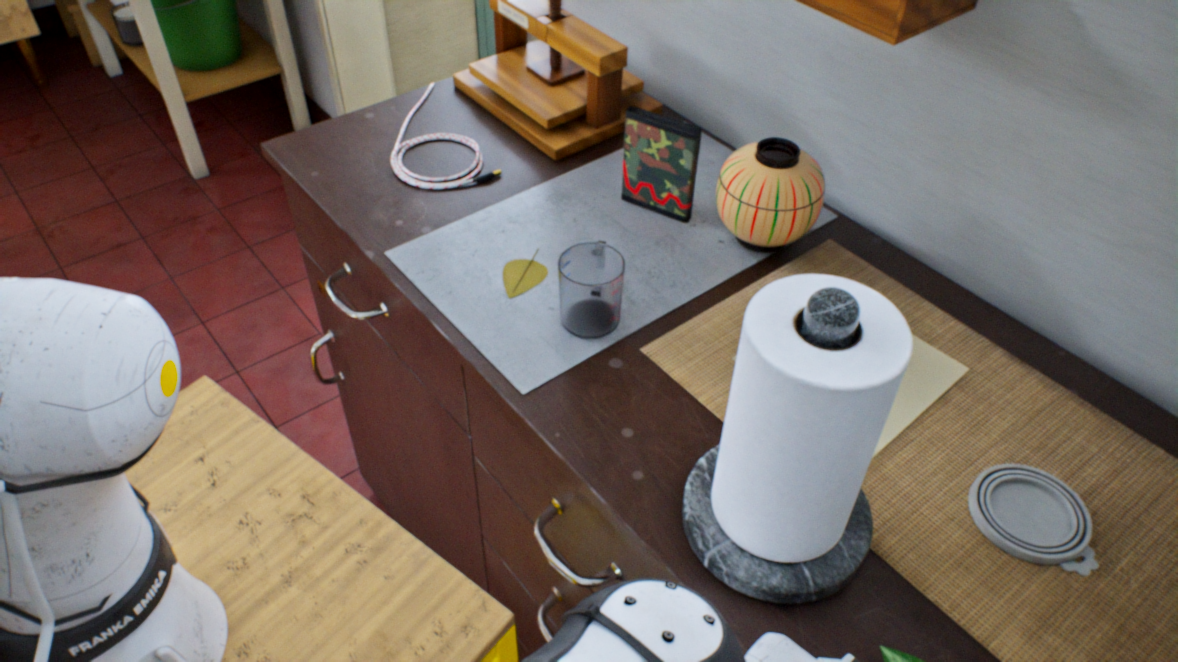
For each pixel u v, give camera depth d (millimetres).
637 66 1359
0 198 2426
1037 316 991
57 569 560
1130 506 791
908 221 1076
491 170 1156
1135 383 934
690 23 1227
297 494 844
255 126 2705
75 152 2590
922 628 707
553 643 447
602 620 454
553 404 869
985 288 1029
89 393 457
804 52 1091
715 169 1161
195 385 942
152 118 2728
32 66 2794
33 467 473
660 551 753
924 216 1054
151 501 837
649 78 1349
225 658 729
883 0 825
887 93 1021
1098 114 845
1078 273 931
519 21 1227
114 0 2618
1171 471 819
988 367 910
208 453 878
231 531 815
